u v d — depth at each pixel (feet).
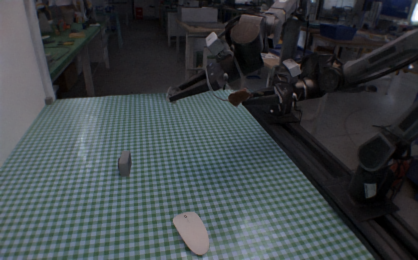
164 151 2.551
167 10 18.094
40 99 3.245
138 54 17.172
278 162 2.463
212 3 30.029
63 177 2.127
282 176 2.275
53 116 3.115
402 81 15.006
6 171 2.141
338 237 1.688
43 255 1.473
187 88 1.815
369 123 9.284
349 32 10.508
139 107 3.445
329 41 10.756
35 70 3.126
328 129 8.695
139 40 21.828
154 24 32.184
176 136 2.817
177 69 14.274
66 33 9.011
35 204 1.834
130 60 15.695
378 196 1.784
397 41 1.365
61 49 6.603
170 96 1.889
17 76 2.627
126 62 15.250
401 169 5.504
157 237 1.659
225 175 2.261
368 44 10.484
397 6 37.747
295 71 1.977
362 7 43.921
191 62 11.452
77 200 1.906
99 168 2.264
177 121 3.131
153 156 2.468
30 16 2.914
